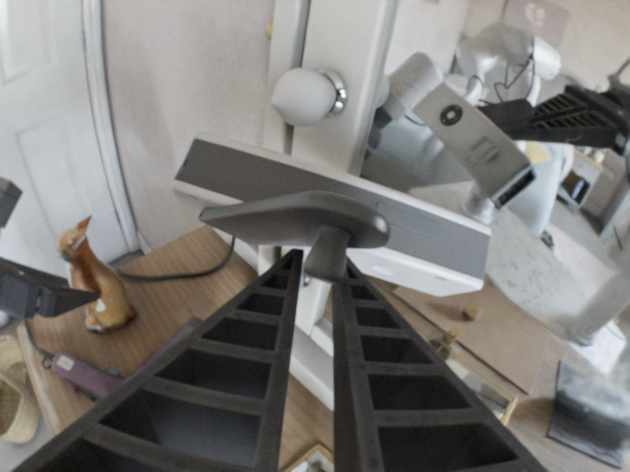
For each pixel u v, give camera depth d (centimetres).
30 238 100.4
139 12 57.4
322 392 38.3
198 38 45.5
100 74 90.6
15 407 75.6
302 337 42.2
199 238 59.7
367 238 8.0
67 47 75.2
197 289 51.1
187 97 55.8
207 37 43.7
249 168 12.3
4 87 63.5
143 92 71.9
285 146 27.5
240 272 55.3
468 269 11.9
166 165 78.1
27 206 93.0
